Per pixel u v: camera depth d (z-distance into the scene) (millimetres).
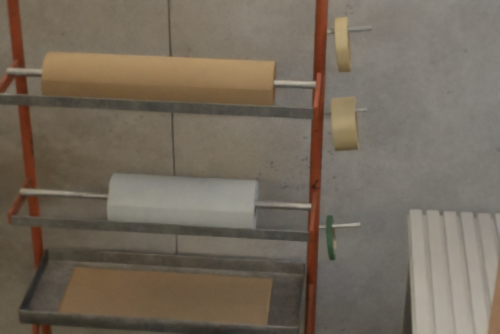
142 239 2872
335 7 2525
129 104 2223
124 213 2376
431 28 2527
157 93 2238
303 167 2728
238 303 2499
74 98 2228
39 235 2593
